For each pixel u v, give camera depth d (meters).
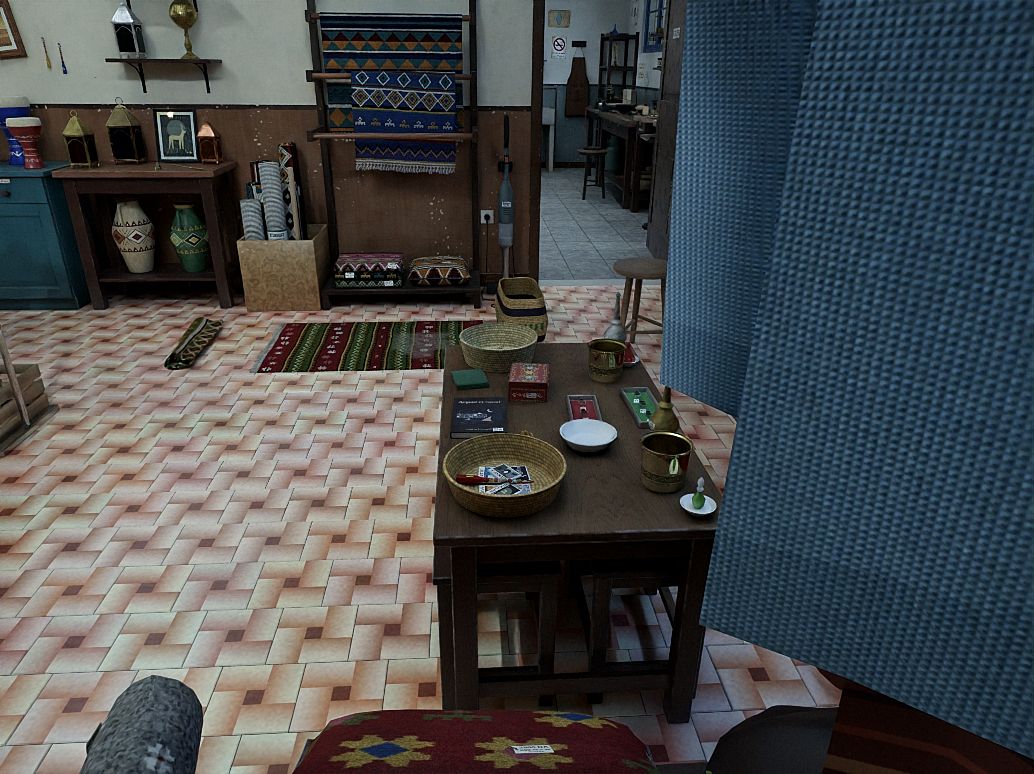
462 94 4.087
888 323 0.129
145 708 1.043
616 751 0.922
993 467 0.119
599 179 8.611
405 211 4.475
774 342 0.150
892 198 0.123
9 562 2.075
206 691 1.655
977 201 0.112
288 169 3.925
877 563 0.143
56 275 4.063
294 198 3.992
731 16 0.208
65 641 1.794
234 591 1.970
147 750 0.989
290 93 4.154
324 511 2.326
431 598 1.951
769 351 0.151
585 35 9.556
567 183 8.895
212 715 1.595
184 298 4.416
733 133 0.220
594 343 1.975
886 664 0.147
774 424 0.155
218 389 3.189
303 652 1.768
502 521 1.346
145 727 1.016
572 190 8.398
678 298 0.256
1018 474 0.116
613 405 1.812
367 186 4.398
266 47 4.047
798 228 0.139
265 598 1.945
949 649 0.134
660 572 1.475
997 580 0.123
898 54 0.117
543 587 1.481
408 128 4.000
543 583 1.477
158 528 2.233
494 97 4.235
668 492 1.437
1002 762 0.288
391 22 3.911
